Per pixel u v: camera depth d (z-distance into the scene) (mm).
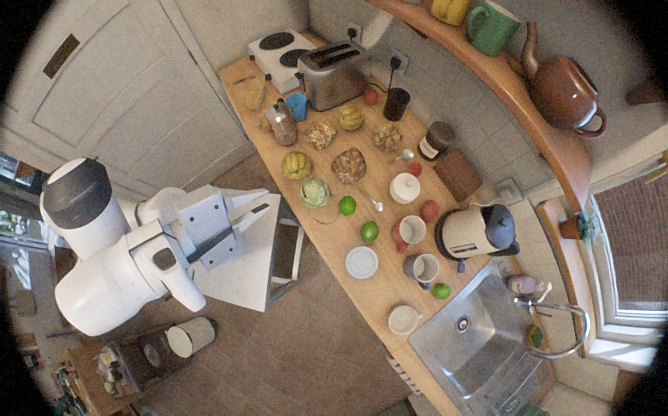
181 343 897
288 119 555
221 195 218
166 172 1127
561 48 143
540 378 408
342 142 672
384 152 665
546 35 154
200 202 195
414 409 952
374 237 550
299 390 1164
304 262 1436
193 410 997
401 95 601
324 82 560
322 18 725
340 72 550
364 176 642
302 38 742
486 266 564
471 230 433
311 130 650
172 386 1054
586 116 126
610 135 130
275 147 666
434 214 558
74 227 89
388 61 628
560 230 350
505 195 482
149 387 570
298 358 1245
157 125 803
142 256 137
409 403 1044
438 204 621
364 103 719
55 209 65
